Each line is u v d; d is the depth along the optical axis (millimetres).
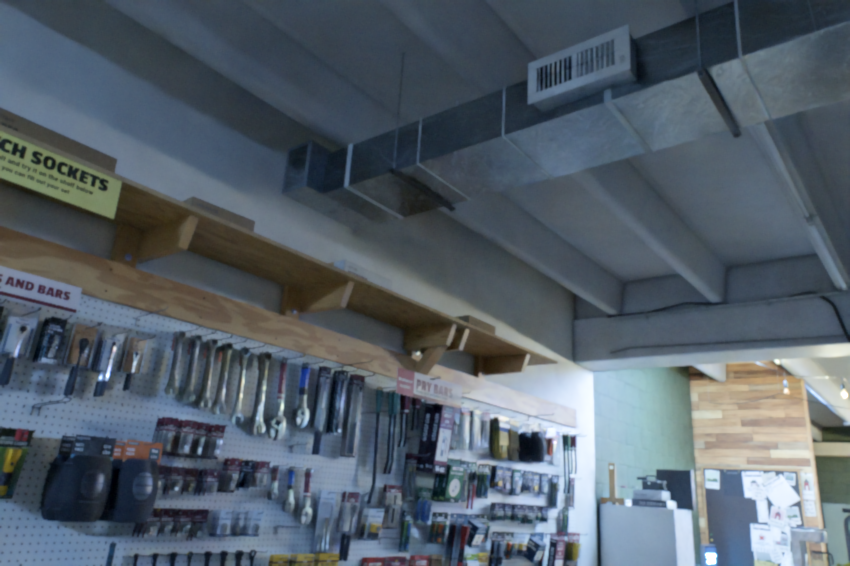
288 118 3462
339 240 3637
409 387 3534
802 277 4896
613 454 6172
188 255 2872
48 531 2247
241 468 2842
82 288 2425
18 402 2228
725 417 7973
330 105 3081
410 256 4128
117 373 2503
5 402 2198
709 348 5106
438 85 3185
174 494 2546
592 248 5044
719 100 2176
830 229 3982
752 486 7582
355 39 2905
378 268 3867
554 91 2288
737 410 7914
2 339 2170
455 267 4513
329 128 3077
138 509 2308
